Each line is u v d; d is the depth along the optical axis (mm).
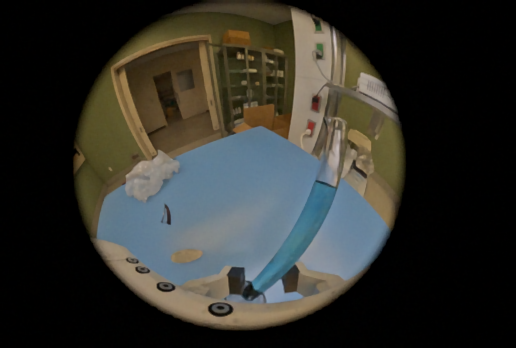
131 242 192
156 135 2892
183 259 183
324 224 229
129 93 954
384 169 661
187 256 191
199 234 255
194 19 543
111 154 1131
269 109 1602
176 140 2308
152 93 2404
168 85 5219
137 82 1819
